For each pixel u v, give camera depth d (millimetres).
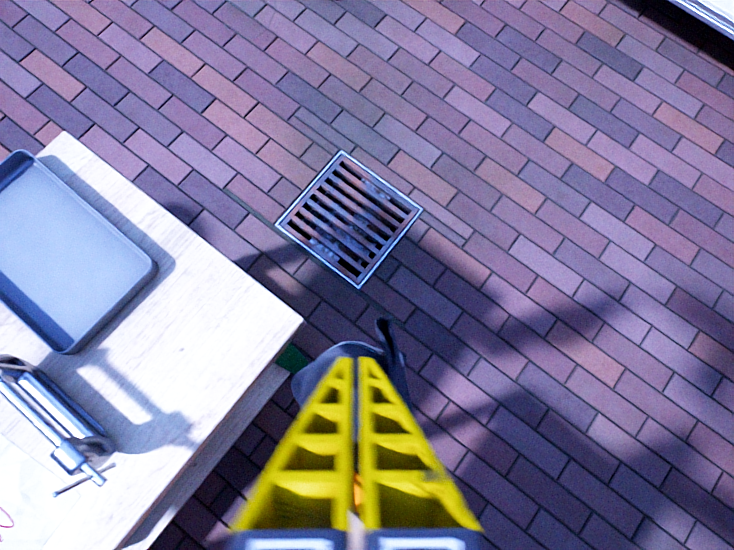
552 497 1178
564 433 1217
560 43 1516
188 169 1369
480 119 1439
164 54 1464
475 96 1461
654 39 1531
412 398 1226
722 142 1450
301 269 1304
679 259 1349
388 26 1513
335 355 287
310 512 128
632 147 1431
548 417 1225
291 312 646
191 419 608
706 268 1340
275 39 1495
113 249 659
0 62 1437
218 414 610
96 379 617
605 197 1386
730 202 1393
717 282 1331
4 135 1378
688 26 1547
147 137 1391
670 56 1516
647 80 1490
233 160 1380
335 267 1312
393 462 140
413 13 1528
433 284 1311
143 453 596
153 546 1125
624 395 1246
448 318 1282
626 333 1287
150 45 1470
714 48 1527
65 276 647
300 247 1326
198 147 1388
